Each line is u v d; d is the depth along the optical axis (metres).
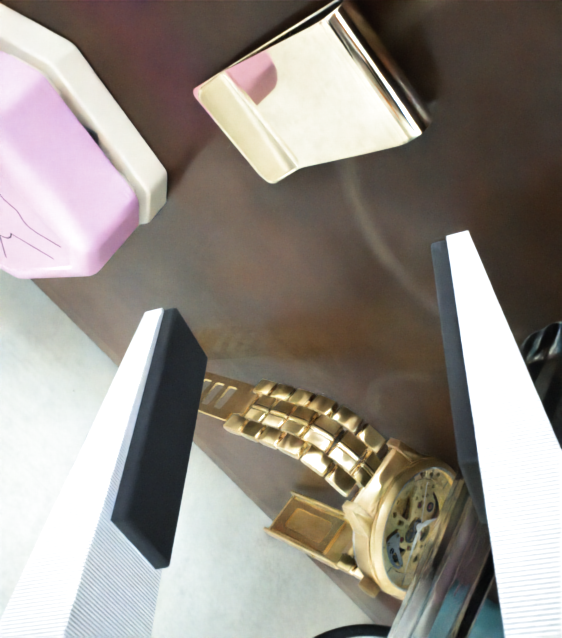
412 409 0.219
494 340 0.075
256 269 0.205
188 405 0.097
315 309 0.205
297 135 0.151
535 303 0.160
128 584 0.079
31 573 0.074
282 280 0.202
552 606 0.054
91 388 0.343
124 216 0.185
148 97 0.173
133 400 0.089
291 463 0.297
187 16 0.149
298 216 0.178
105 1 0.157
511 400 0.069
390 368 0.208
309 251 0.186
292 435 0.216
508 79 0.124
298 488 0.314
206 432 0.319
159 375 0.092
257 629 0.400
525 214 0.143
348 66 0.125
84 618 0.071
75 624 0.069
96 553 0.075
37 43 0.170
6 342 0.319
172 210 0.204
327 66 0.128
